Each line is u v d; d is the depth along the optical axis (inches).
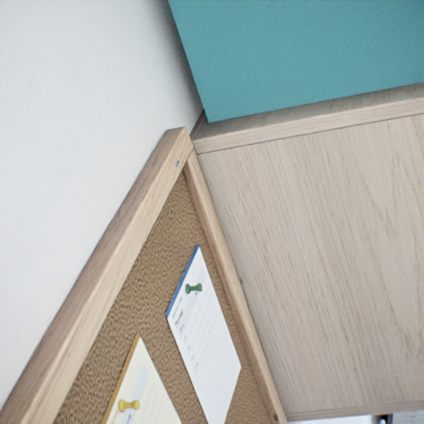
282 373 35.00
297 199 30.53
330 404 35.35
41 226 19.97
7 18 19.81
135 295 23.35
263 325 33.88
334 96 29.63
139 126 26.54
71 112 22.31
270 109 30.44
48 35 21.68
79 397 19.51
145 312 23.79
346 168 29.45
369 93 29.12
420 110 27.72
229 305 30.79
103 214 23.21
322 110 29.03
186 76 31.48
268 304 33.28
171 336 25.28
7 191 18.78
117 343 21.84
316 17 28.28
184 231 27.66
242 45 29.39
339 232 30.86
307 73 29.41
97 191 23.08
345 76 29.15
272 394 32.99
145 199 24.20
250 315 31.83
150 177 25.38
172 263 26.26
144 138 26.77
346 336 33.27
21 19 20.45
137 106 26.62
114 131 24.71
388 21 27.78
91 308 20.07
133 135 25.99
